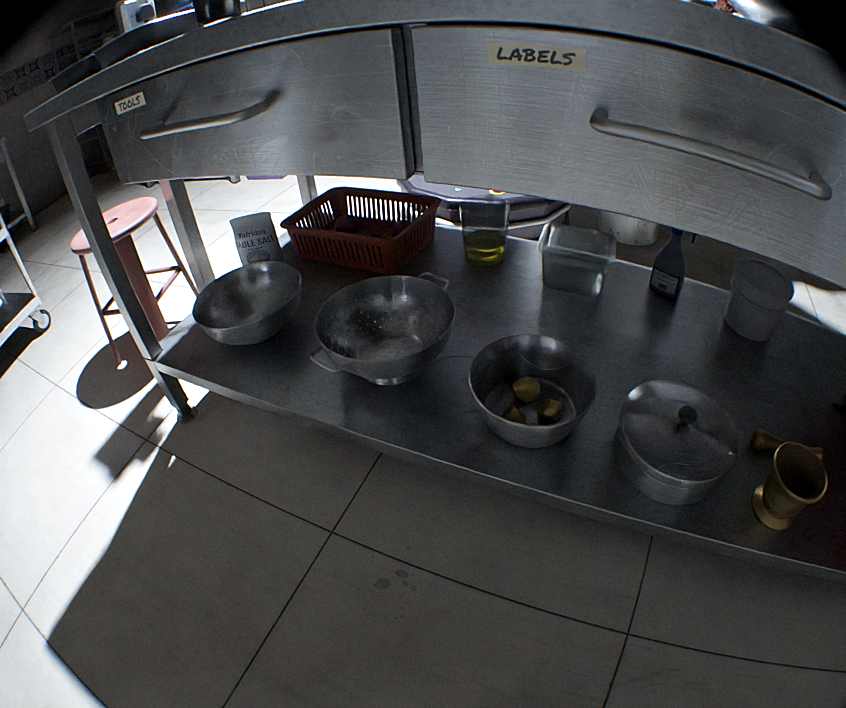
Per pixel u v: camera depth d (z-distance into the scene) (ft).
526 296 3.461
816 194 0.712
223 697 2.309
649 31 0.751
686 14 0.670
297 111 1.315
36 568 2.876
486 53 0.978
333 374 3.054
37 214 10.197
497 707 2.225
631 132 0.866
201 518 3.210
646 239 5.202
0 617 2.517
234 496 3.329
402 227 3.981
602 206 1.159
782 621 2.207
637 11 0.725
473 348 3.114
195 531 3.135
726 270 4.886
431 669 2.421
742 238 1.008
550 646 2.441
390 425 2.732
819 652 1.960
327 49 1.115
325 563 2.937
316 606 2.734
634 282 3.524
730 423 2.212
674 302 3.327
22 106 8.185
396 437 2.671
